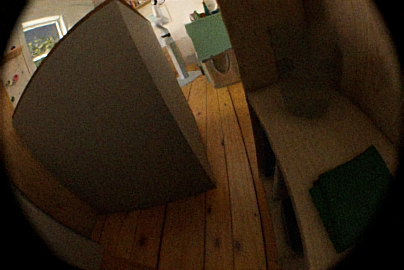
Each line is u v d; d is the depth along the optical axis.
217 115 1.065
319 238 0.065
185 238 0.429
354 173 0.085
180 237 0.437
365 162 0.082
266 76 0.312
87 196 0.499
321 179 0.106
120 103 0.332
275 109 0.248
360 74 0.127
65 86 0.267
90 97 0.303
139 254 0.380
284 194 0.353
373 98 0.106
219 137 0.868
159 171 0.475
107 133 0.363
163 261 0.347
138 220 0.545
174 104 0.475
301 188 0.121
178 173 0.497
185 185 0.544
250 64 0.299
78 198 0.528
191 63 2.901
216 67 1.313
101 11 0.215
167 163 0.462
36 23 0.796
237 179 0.595
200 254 0.355
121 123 0.359
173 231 0.467
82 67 0.263
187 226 0.475
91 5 1.953
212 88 1.491
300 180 0.129
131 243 0.432
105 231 0.496
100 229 0.507
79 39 0.228
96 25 0.227
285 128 0.203
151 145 0.413
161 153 0.435
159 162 0.453
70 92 0.280
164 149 0.430
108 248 0.400
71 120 0.315
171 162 0.462
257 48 0.278
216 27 1.314
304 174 0.132
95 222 0.550
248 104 0.357
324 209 0.082
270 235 0.336
